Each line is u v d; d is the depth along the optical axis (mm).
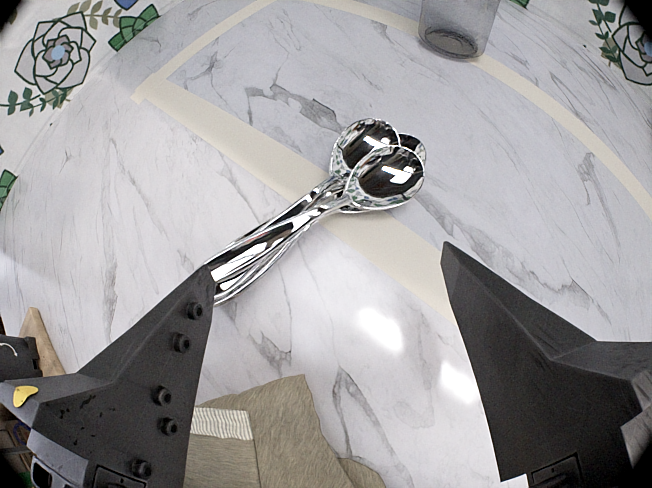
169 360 71
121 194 195
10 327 176
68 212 202
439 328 142
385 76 198
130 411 52
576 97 179
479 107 182
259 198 177
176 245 175
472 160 169
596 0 132
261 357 148
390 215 164
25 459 541
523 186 160
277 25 239
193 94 218
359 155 157
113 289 171
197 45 247
